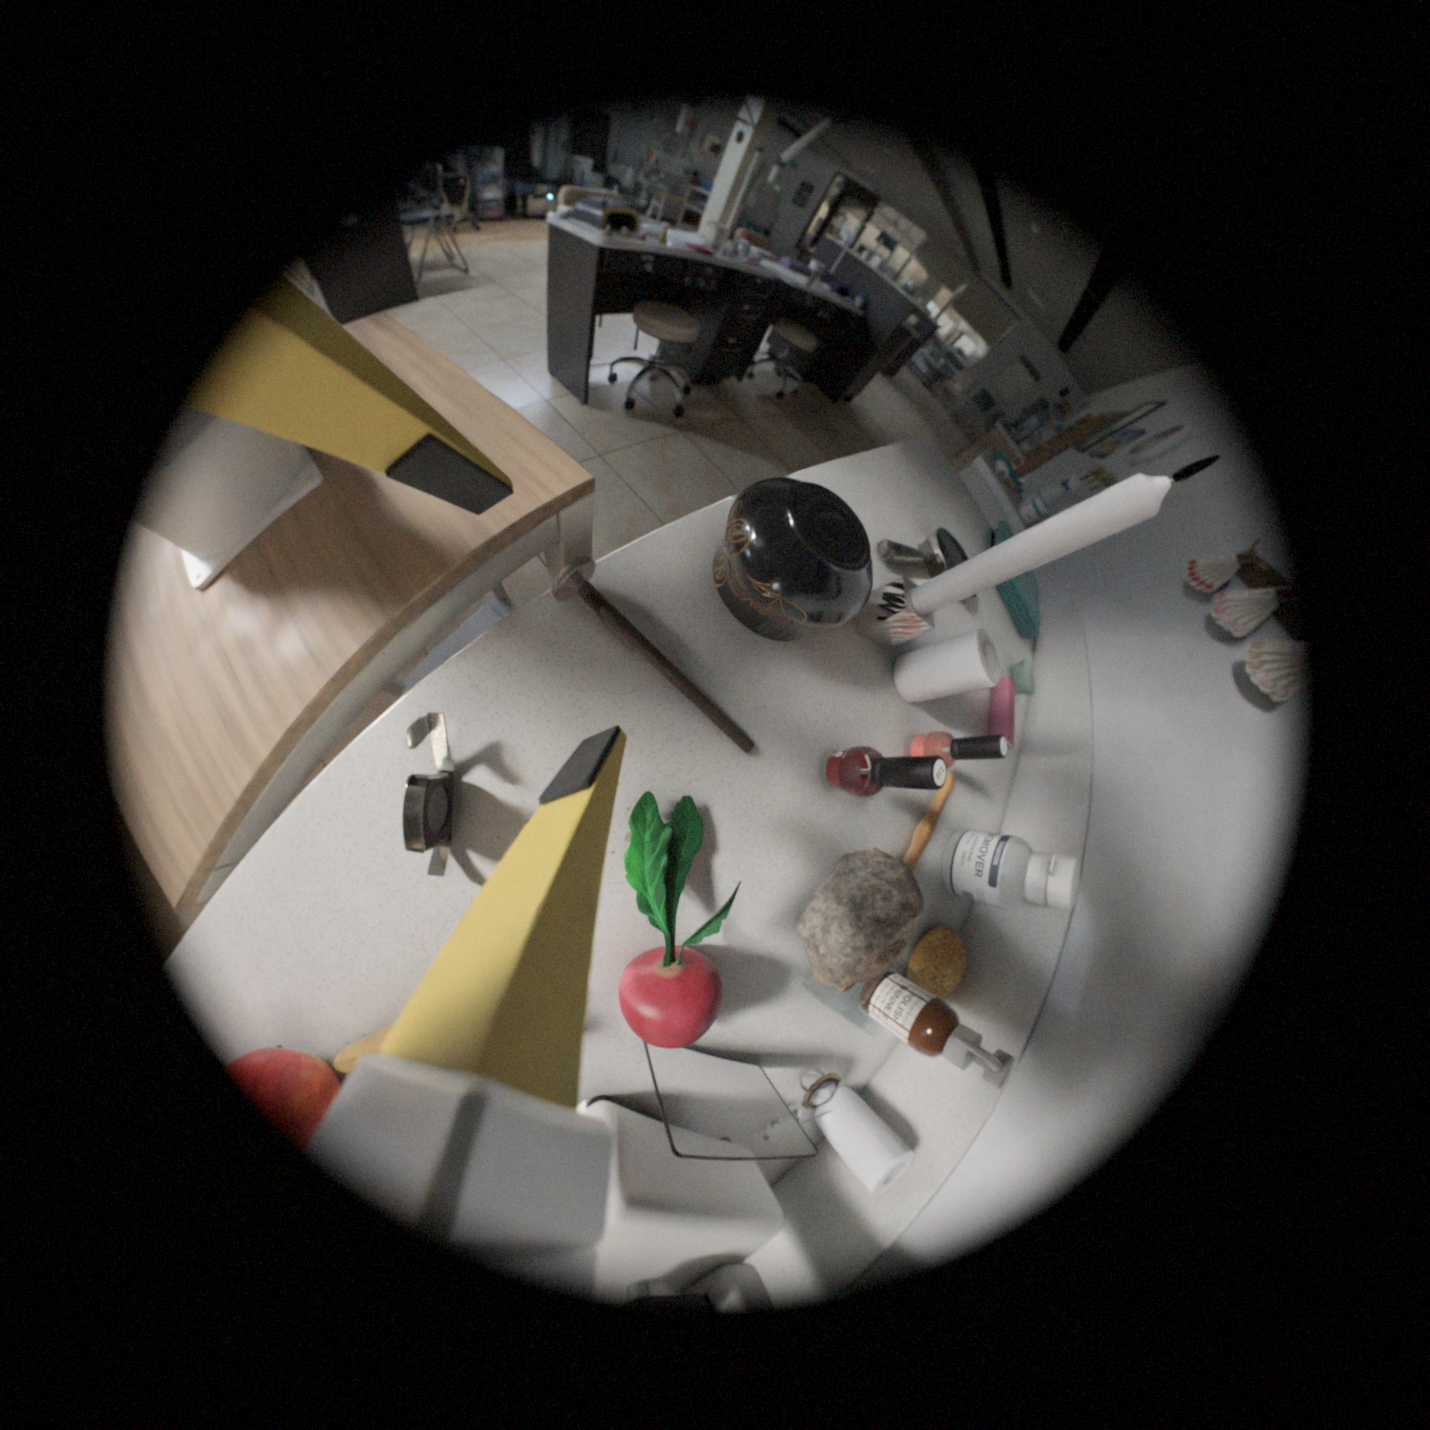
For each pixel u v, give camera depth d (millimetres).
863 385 2019
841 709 206
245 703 87
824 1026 161
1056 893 138
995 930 205
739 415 1555
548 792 57
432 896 103
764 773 176
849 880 145
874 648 231
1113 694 263
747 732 176
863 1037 171
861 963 122
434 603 160
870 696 220
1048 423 1597
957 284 2512
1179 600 214
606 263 559
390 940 90
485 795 122
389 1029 68
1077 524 86
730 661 180
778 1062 144
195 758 65
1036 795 272
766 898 163
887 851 204
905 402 3116
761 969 154
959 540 368
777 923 163
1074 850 194
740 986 147
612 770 68
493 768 126
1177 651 195
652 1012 91
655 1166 70
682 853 143
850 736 205
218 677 78
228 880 55
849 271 1180
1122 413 759
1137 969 90
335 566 120
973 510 447
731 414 1530
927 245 2231
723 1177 78
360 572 127
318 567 115
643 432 1266
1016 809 283
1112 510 70
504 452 172
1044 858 160
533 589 976
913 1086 140
